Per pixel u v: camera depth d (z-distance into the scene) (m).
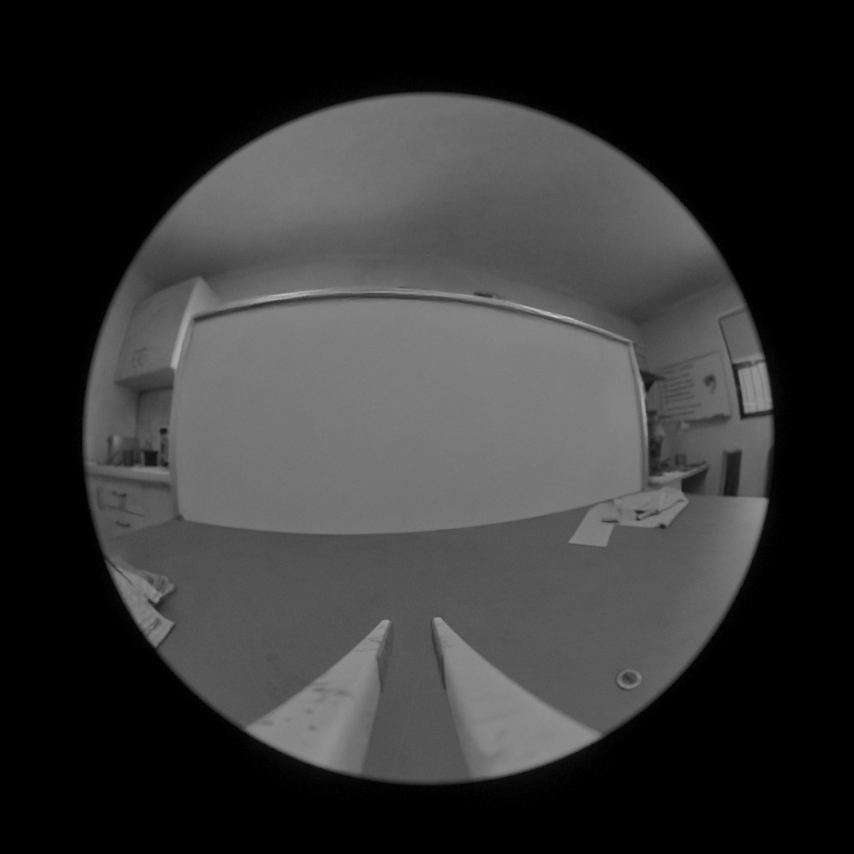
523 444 0.691
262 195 0.647
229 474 0.533
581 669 0.125
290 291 1.261
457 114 0.369
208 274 1.062
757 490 0.640
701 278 0.845
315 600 0.273
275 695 0.098
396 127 0.440
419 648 0.194
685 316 1.268
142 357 0.736
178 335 0.813
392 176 0.739
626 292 1.467
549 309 1.620
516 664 0.156
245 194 0.588
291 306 0.594
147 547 0.250
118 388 0.722
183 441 0.502
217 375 0.539
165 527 0.382
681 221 0.504
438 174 0.738
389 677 0.150
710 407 1.171
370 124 0.405
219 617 0.174
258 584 0.281
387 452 0.620
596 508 0.663
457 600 0.291
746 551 0.132
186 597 0.179
